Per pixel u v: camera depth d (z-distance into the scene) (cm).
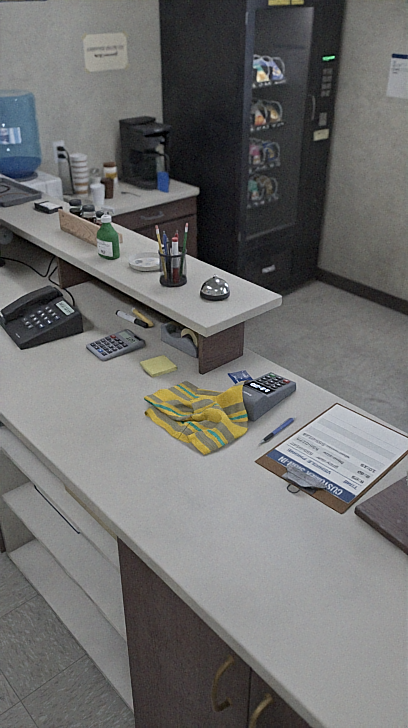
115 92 360.3
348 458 140.4
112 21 342.4
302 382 167.7
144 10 352.4
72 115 348.3
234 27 320.5
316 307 413.0
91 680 192.9
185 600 111.8
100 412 156.1
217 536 121.3
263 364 175.6
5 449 187.7
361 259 415.1
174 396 160.2
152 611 132.2
